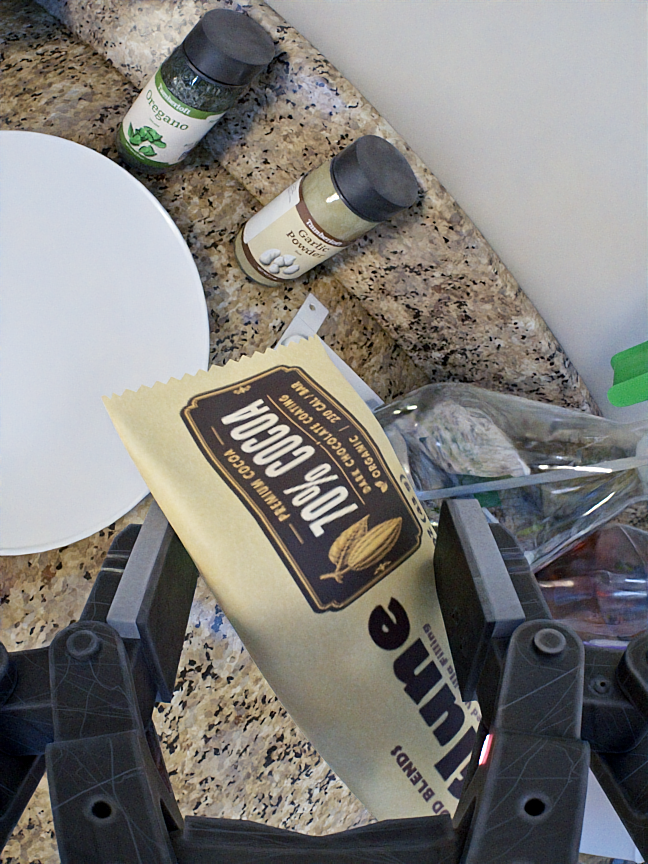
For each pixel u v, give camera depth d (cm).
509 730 5.8
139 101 24.6
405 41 23.4
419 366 40.9
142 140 25.9
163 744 23.8
